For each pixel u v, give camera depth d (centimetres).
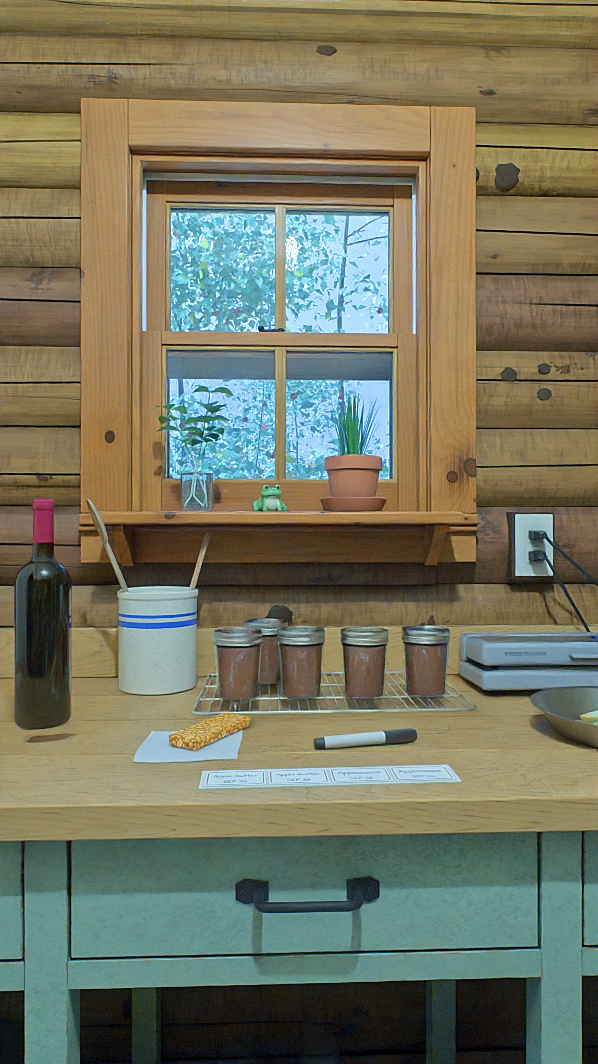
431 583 130.7
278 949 69.5
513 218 130.7
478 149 130.3
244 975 69.3
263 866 69.4
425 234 130.1
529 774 73.8
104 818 65.7
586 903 70.7
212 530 125.0
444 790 69.2
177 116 126.0
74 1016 70.7
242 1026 128.3
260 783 70.7
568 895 70.4
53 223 127.3
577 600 131.2
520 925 70.4
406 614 129.5
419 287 130.0
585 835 70.8
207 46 129.3
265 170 134.0
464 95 131.3
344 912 69.7
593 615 130.9
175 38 131.3
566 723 84.0
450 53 131.6
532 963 70.5
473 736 87.6
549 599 131.1
